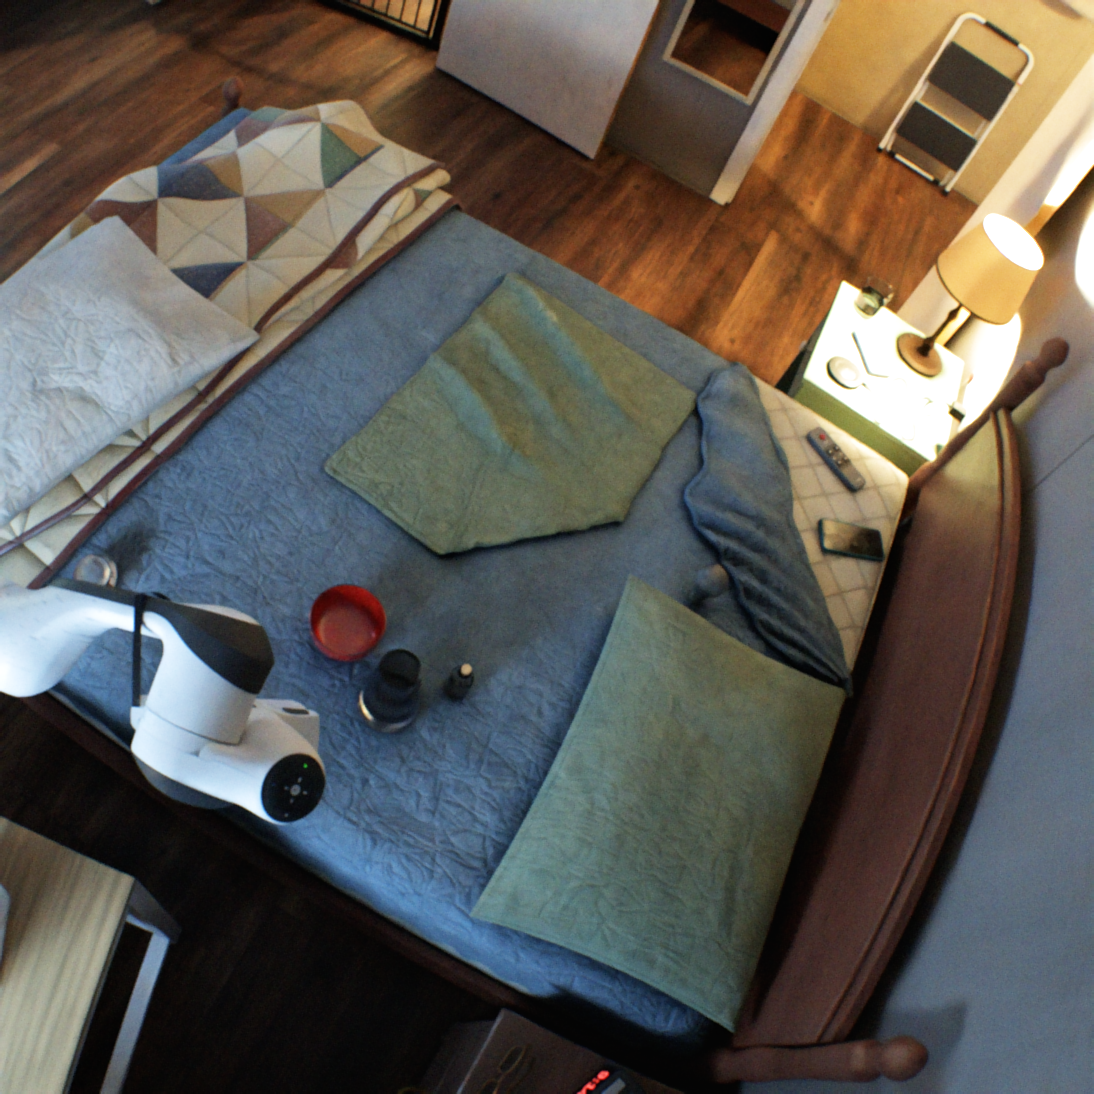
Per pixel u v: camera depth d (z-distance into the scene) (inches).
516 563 66.89
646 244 123.57
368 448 67.75
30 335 55.78
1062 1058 29.70
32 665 33.24
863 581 74.35
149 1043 64.98
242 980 69.79
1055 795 41.70
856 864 53.79
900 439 84.49
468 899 54.98
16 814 70.45
